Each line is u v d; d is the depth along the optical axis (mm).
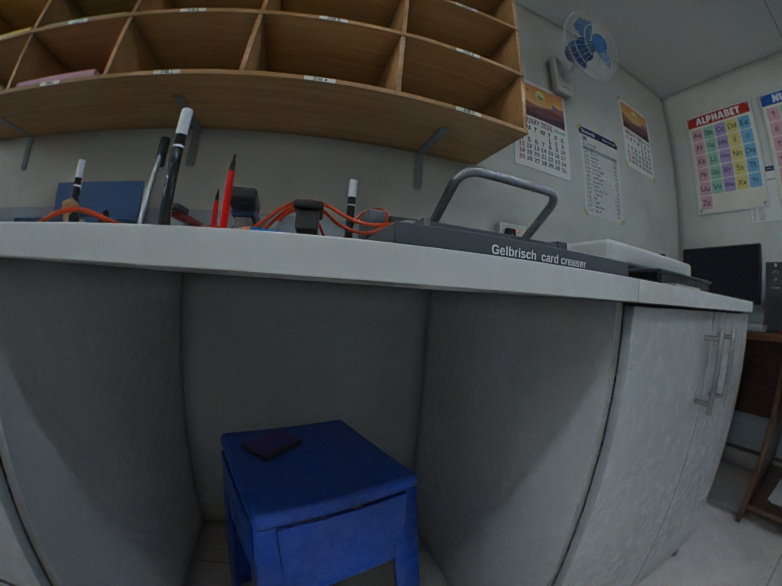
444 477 783
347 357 921
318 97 664
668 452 427
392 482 477
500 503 543
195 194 786
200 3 616
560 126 1176
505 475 547
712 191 1266
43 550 151
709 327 458
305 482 445
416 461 979
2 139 502
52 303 255
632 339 359
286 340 867
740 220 1114
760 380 945
